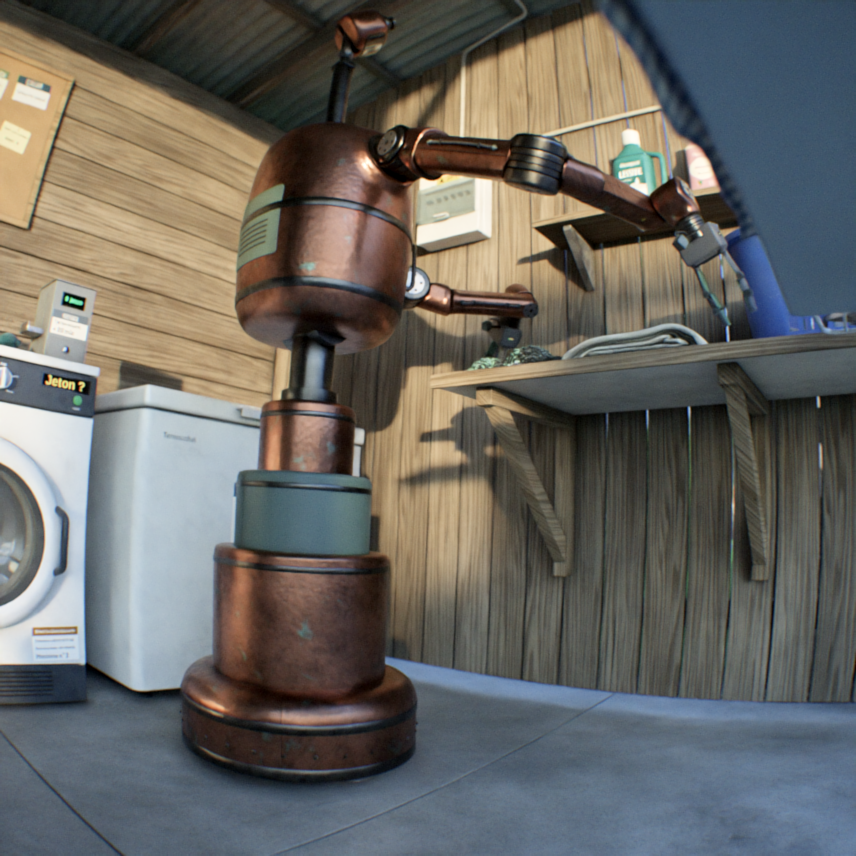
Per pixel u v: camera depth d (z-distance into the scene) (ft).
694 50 1.232
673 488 5.742
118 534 5.300
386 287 4.610
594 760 4.287
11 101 5.878
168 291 7.832
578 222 6.118
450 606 6.908
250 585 4.013
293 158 4.526
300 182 4.438
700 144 1.729
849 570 4.639
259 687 3.818
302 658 3.914
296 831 2.993
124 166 7.291
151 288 7.625
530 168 3.591
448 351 7.483
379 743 3.851
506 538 6.668
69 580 4.593
